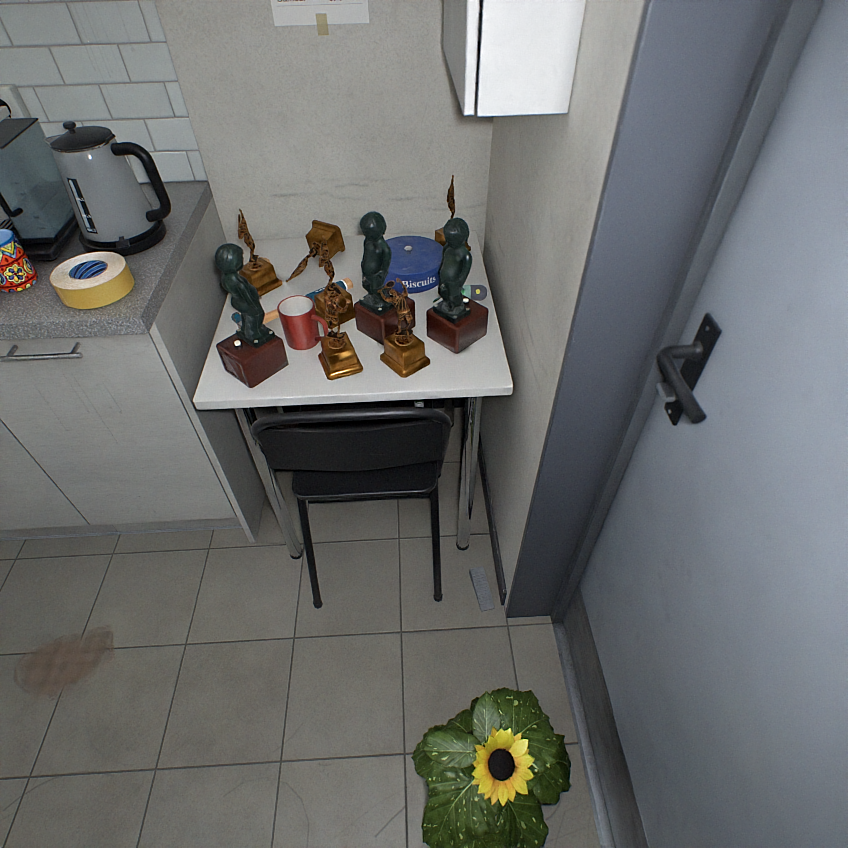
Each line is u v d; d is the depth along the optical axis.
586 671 1.331
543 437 1.019
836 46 0.495
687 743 0.840
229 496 1.535
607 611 1.166
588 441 0.992
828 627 0.539
